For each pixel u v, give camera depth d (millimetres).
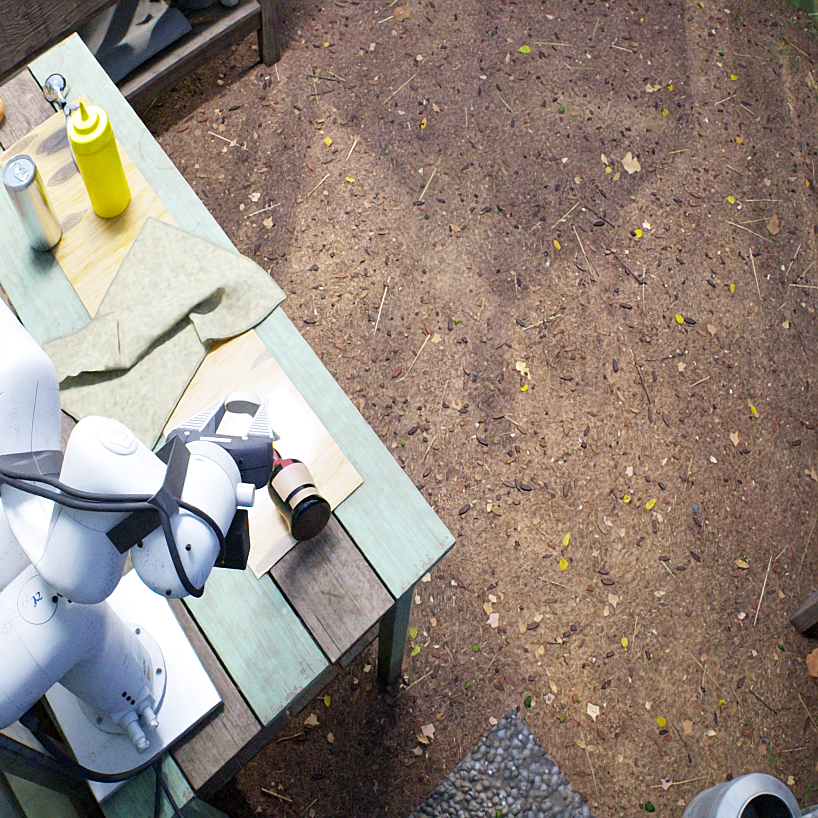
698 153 2516
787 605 1976
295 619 1123
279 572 1147
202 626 1113
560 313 2269
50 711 1057
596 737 1843
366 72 2580
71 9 1917
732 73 2666
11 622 772
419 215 2374
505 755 1821
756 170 2502
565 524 2040
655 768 1821
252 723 1067
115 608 1099
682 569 2003
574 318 2265
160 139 2448
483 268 2314
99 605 817
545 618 1949
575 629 1939
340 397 1252
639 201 2426
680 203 2433
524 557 2005
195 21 2332
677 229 2398
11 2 1779
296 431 1225
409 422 2129
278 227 2341
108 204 1330
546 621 1947
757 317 2294
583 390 2182
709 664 1916
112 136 1257
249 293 1302
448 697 1870
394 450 2098
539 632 1936
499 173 2445
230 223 2341
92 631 811
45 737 815
